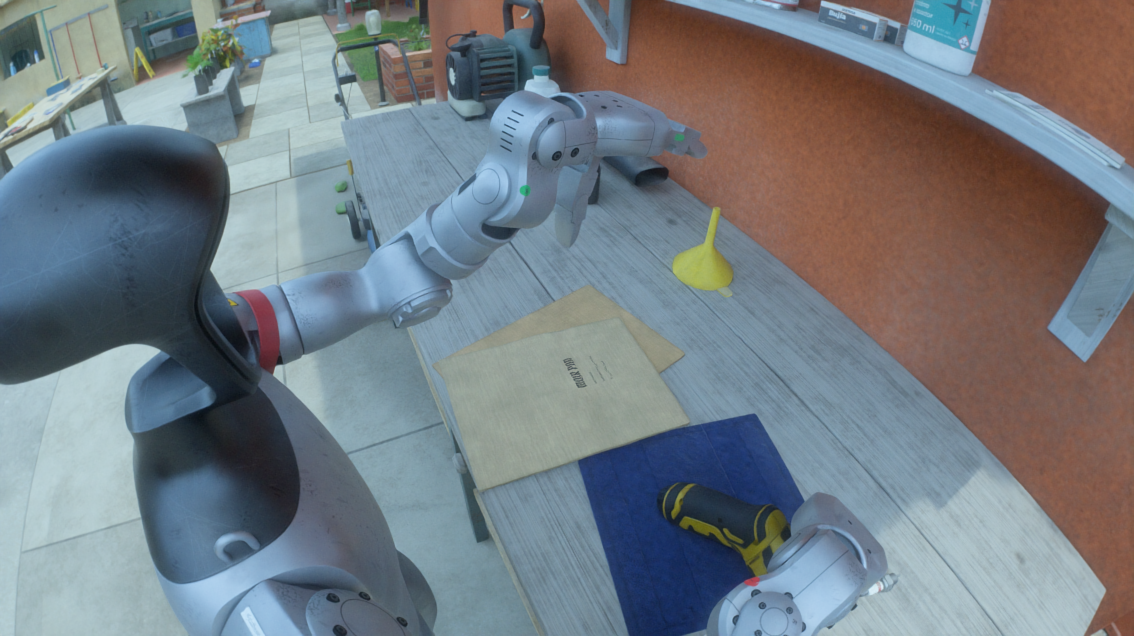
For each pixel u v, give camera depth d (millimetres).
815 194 806
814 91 731
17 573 1069
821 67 699
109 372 1775
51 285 123
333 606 218
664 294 838
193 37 8424
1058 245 448
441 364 699
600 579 495
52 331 128
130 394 218
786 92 784
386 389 1785
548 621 462
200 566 212
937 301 646
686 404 668
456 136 1331
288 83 4957
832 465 596
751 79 844
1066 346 466
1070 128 321
